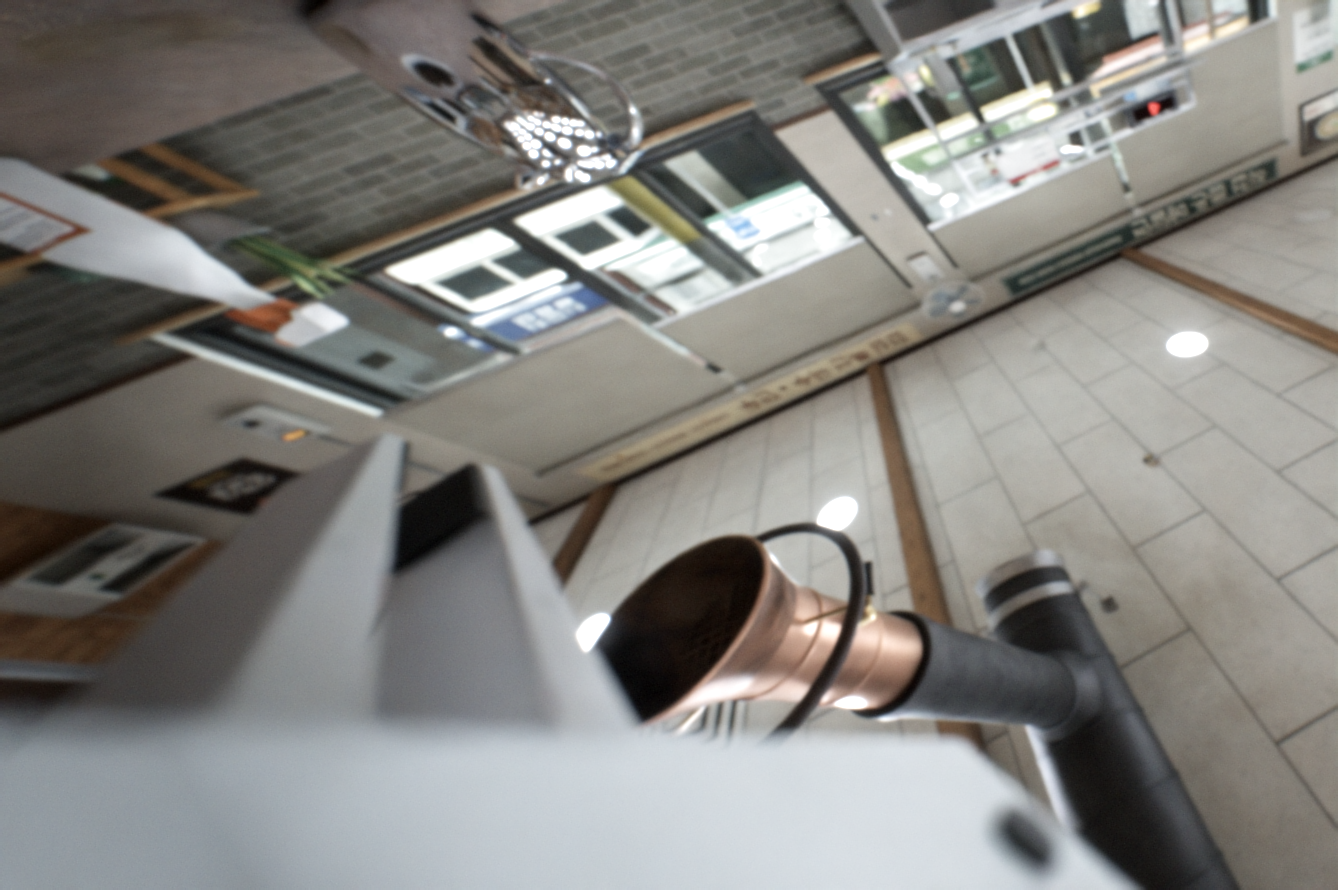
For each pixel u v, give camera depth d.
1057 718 0.877
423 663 0.054
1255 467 1.634
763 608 0.395
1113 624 1.366
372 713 0.050
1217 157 3.099
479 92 0.429
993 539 1.735
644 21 1.793
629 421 2.699
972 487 1.978
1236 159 3.166
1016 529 1.738
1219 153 3.084
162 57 0.371
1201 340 2.281
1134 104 2.552
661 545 2.322
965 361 2.828
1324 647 1.168
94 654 1.886
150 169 1.579
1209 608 1.321
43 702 1.774
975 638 0.725
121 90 0.392
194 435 2.041
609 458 2.813
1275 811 0.974
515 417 2.452
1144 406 2.045
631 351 2.466
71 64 0.340
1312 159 3.454
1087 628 1.125
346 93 1.635
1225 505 1.555
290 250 1.689
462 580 0.065
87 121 0.416
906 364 3.031
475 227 2.018
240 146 1.620
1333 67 3.047
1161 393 2.076
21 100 0.357
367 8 0.379
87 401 1.856
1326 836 0.926
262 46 0.407
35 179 0.423
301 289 1.920
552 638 0.053
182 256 0.482
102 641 1.917
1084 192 2.886
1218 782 1.034
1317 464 1.570
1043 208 2.848
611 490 2.862
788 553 2.006
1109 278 3.106
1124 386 2.192
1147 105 2.554
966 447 2.196
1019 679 0.759
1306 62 2.951
